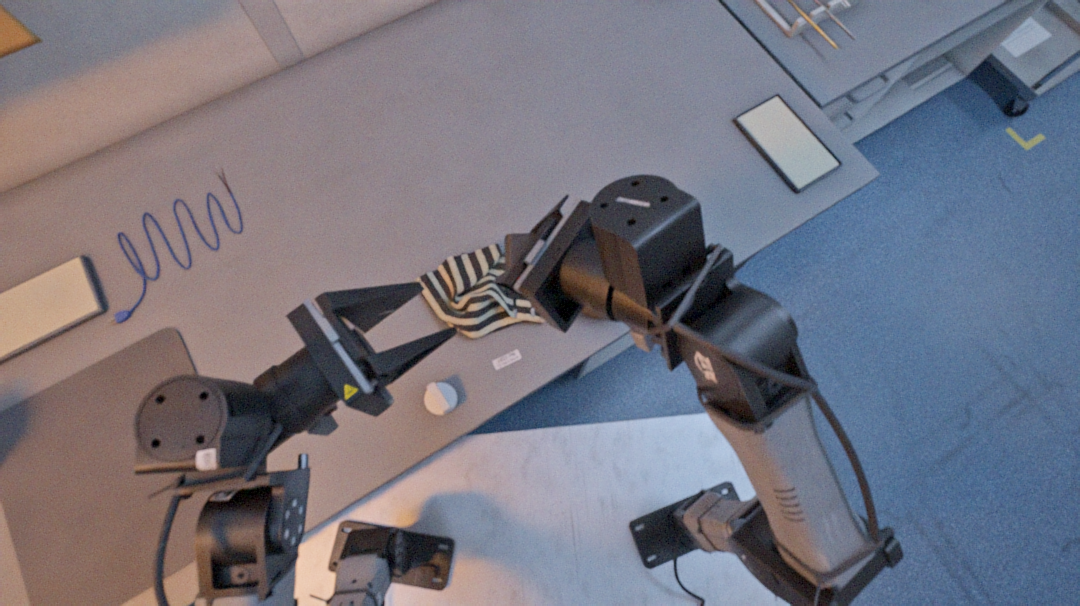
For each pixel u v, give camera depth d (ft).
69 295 2.751
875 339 5.717
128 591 2.346
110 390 2.628
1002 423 5.452
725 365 1.059
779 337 1.073
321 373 1.379
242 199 3.000
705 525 2.086
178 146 3.104
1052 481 5.275
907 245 6.091
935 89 6.393
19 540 2.403
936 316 5.817
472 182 3.066
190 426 1.115
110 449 2.538
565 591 2.635
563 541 2.709
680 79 3.337
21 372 2.660
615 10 3.510
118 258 2.869
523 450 2.850
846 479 5.241
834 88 3.542
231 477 1.266
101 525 2.430
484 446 2.853
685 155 3.155
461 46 3.386
